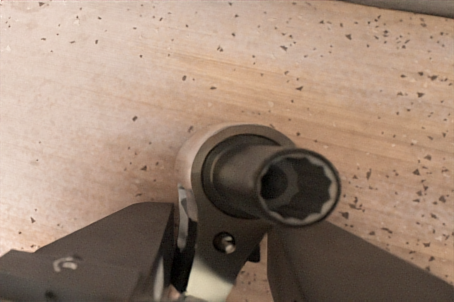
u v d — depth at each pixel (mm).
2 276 82
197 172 113
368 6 143
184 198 124
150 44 156
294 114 144
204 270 113
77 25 163
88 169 156
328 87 143
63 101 161
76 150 158
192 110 151
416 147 136
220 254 112
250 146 104
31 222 159
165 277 114
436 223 132
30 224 158
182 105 152
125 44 158
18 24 168
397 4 145
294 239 98
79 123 159
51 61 163
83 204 155
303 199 94
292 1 148
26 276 78
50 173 159
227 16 152
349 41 143
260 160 89
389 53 140
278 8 148
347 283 76
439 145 134
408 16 140
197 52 153
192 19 154
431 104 136
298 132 143
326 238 97
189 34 154
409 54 139
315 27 145
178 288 118
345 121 140
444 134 134
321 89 143
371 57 141
